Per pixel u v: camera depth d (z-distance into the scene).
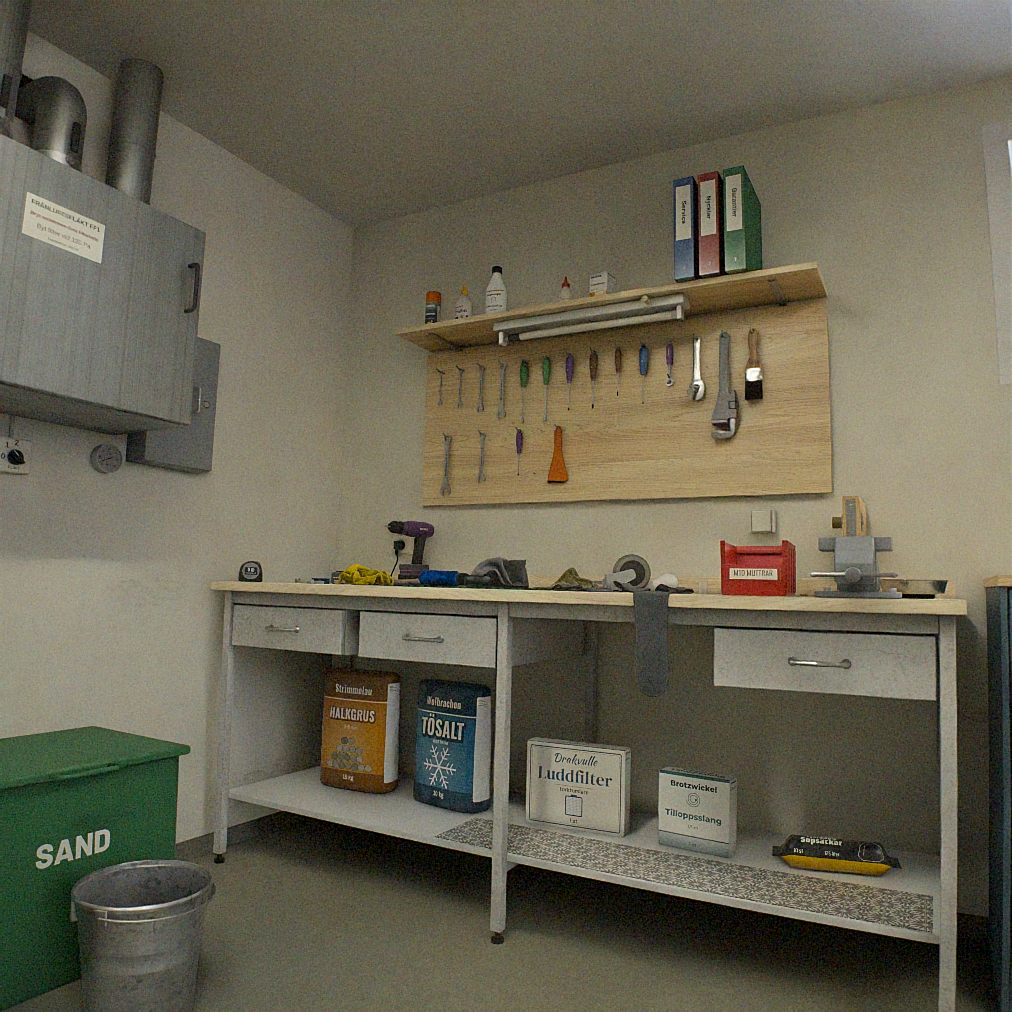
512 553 2.745
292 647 2.362
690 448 2.445
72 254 1.803
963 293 2.138
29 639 2.028
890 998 1.664
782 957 1.871
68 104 1.967
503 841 1.956
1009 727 1.615
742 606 1.687
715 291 2.308
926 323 2.178
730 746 2.319
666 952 1.898
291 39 2.097
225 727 2.461
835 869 1.850
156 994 1.463
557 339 2.714
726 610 1.751
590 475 2.600
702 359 2.456
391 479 3.035
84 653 2.166
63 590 2.118
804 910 1.636
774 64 2.148
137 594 2.325
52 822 1.620
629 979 1.759
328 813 2.279
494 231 2.926
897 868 1.890
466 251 2.978
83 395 1.824
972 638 2.043
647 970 1.803
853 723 2.163
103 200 1.876
